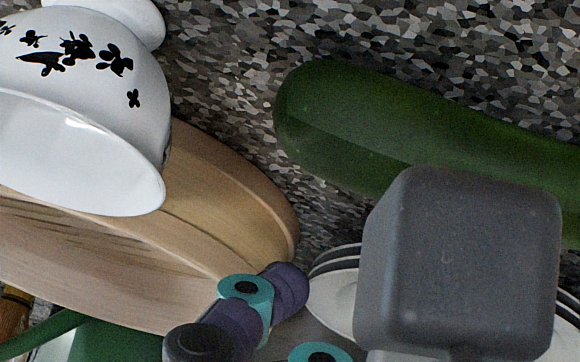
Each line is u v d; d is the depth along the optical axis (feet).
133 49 0.814
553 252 0.221
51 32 0.770
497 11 0.693
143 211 0.975
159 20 0.900
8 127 1.011
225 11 0.863
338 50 0.870
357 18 0.795
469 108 0.831
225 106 1.102
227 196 1.246
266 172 1.285
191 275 1.853
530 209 0.221
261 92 1.029
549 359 1.465
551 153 0.809
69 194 1.041
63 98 0.747
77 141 1.040
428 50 0.806
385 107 0.814
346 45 0.854
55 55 0.756
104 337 2.126
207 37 0.932
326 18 0.814
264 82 1.000
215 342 0.587
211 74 1.022
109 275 1.930
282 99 0.867
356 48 0.853
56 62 0.754
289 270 0.690
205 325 0.606
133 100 0.797
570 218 0.819
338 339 1.850
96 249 1.889
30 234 1.875
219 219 1.238
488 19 0.712
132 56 0.806
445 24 0.748
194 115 1.161
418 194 0.224
